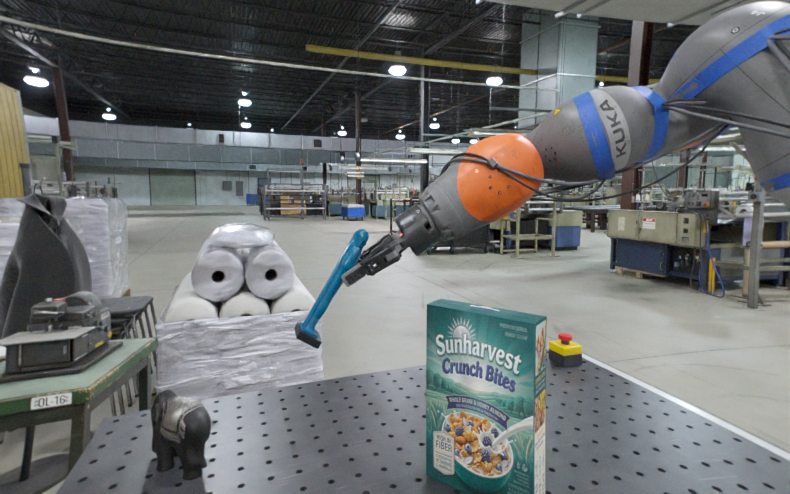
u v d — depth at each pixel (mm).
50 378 1602
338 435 999
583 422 1069
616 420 1084
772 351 4372
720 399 3327
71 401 1498
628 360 3953
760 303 6037
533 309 5531
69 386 1528
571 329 4772
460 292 6384
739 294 6514
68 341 1614
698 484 886
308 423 1050
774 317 5495
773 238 7130
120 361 1711
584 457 935
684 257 6858
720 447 1011
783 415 3210
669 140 805
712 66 733
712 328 4947
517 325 739
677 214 6710
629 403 1170
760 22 709
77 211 5097
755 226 5727
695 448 996
